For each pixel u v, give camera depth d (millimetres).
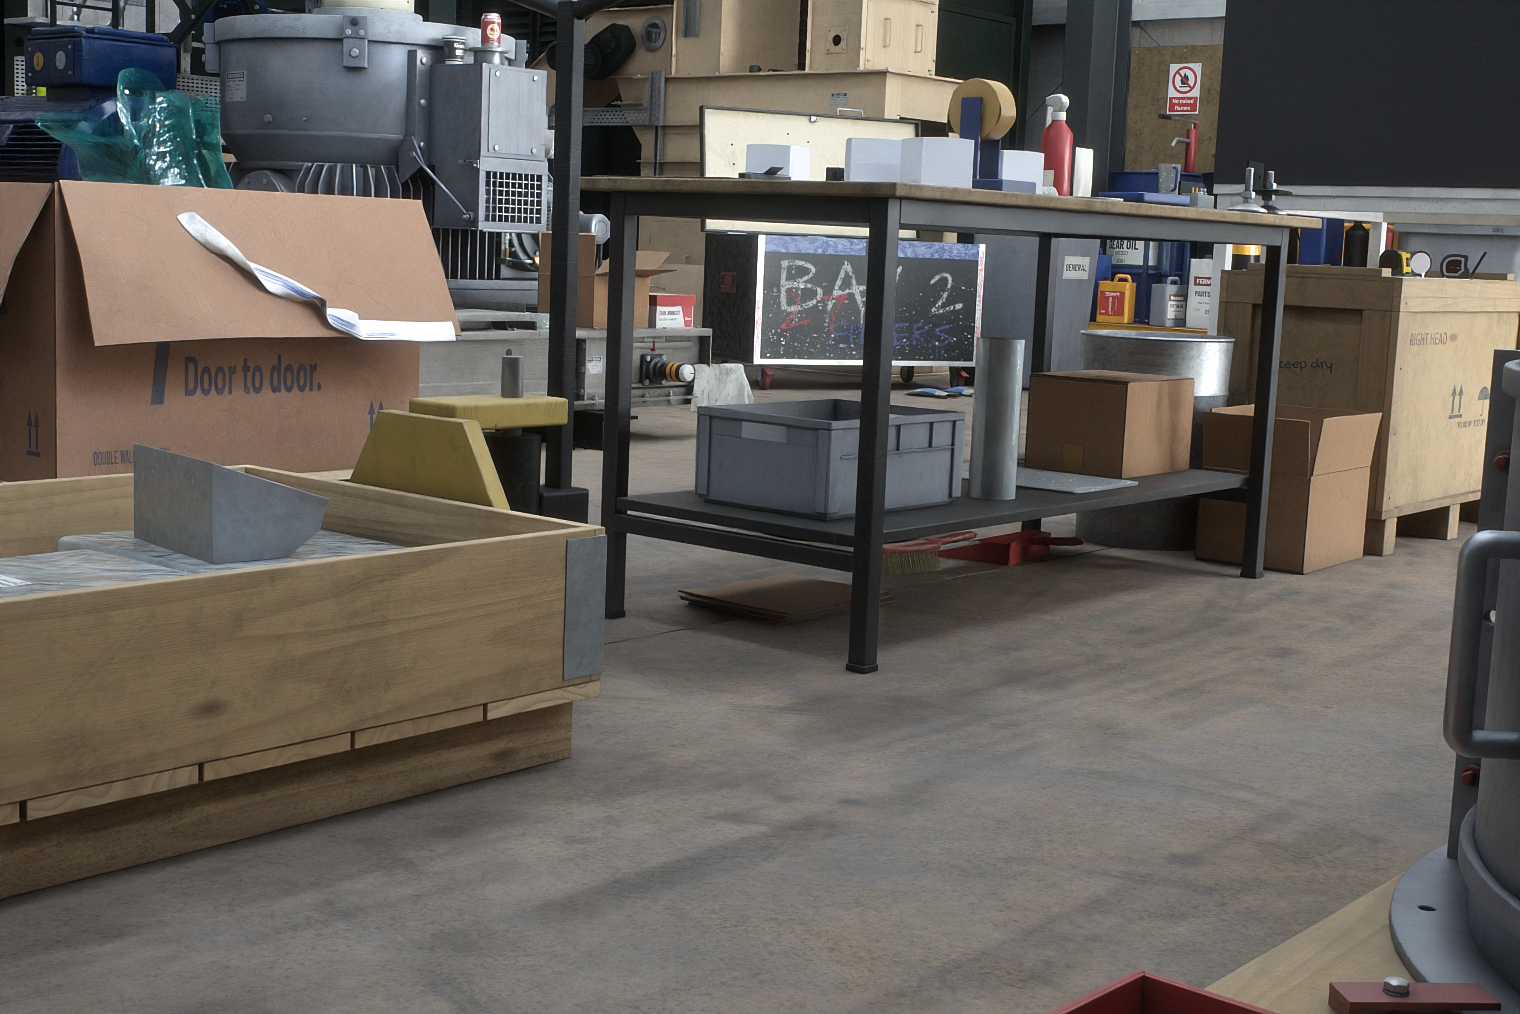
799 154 3553
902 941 1915
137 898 1945
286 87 6436
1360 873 2191
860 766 2551
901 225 4011
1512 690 1550
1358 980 1557
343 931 1878
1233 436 4327
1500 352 1782
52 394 3937
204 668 2024
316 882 2014
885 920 1973
